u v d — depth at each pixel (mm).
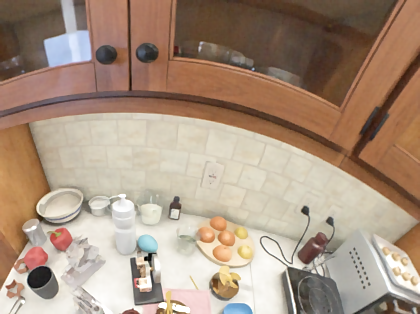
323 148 223
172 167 639
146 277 577
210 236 695
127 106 272
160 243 733
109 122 520
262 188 609
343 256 564
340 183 445
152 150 594
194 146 548
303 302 540
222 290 603
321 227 645
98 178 737
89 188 789
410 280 347
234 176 605
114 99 261
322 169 441
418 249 358
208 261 693
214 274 632
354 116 135
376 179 204
